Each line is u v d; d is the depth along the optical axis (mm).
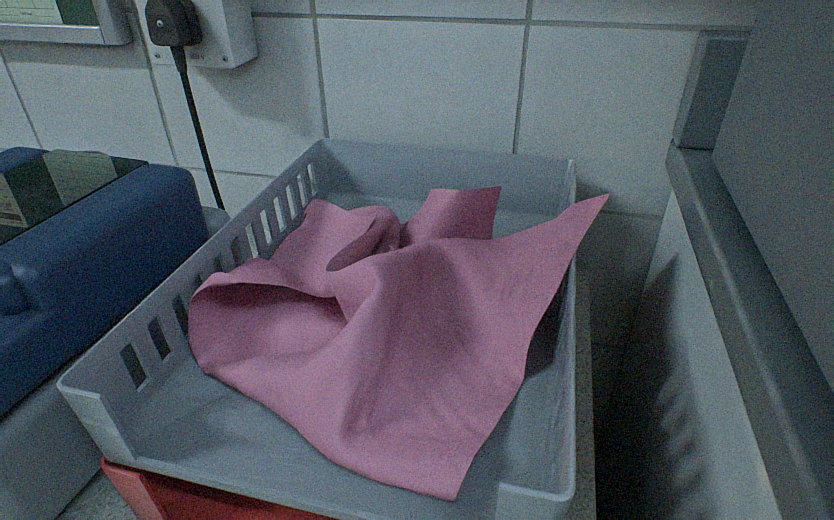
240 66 549
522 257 405
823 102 254
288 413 298
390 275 332
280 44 525
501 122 510
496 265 402
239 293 400
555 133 503
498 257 408
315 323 381
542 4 447
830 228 234
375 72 516
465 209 410
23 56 612
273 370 307
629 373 566
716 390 318
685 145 448
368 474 278
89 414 272
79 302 320
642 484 456
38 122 660
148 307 324
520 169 501
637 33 440
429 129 533
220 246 390
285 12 507
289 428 315
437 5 468
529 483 283
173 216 385
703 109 429
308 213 503
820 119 255
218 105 581
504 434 309
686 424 363
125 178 382
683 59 442
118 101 612
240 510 341
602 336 617
